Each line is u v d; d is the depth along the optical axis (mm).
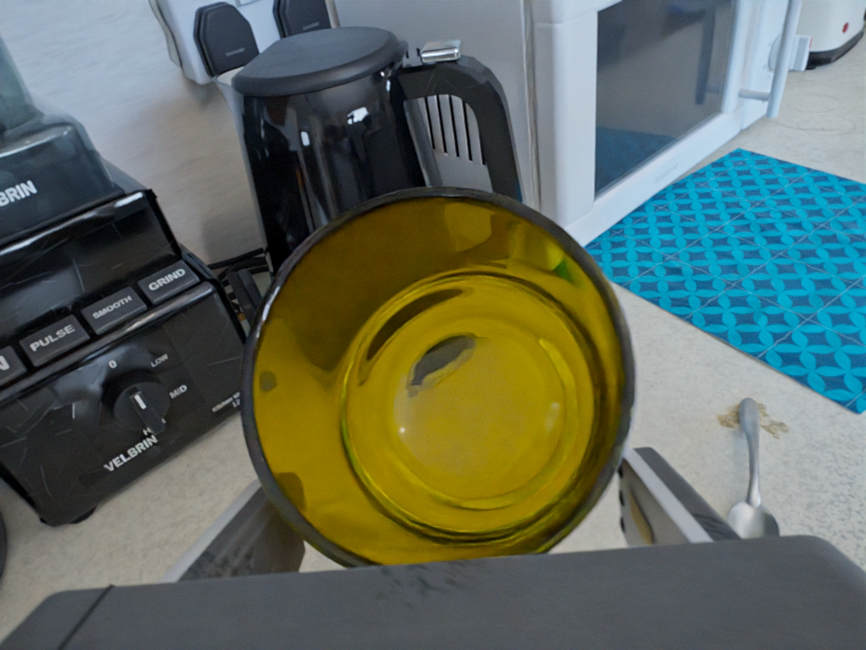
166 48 542
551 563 68
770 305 503
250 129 388
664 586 62
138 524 424
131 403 398
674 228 611
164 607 67
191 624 64
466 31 506
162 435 441
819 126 740
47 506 403
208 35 510
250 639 61
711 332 488
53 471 398
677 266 562
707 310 510
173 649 61
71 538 423
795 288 515
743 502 364
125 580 391
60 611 68
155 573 392
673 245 589
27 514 445
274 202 409
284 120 371
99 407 404
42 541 424
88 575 398
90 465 413
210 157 607
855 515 356
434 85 392
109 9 502
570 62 460
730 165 694
